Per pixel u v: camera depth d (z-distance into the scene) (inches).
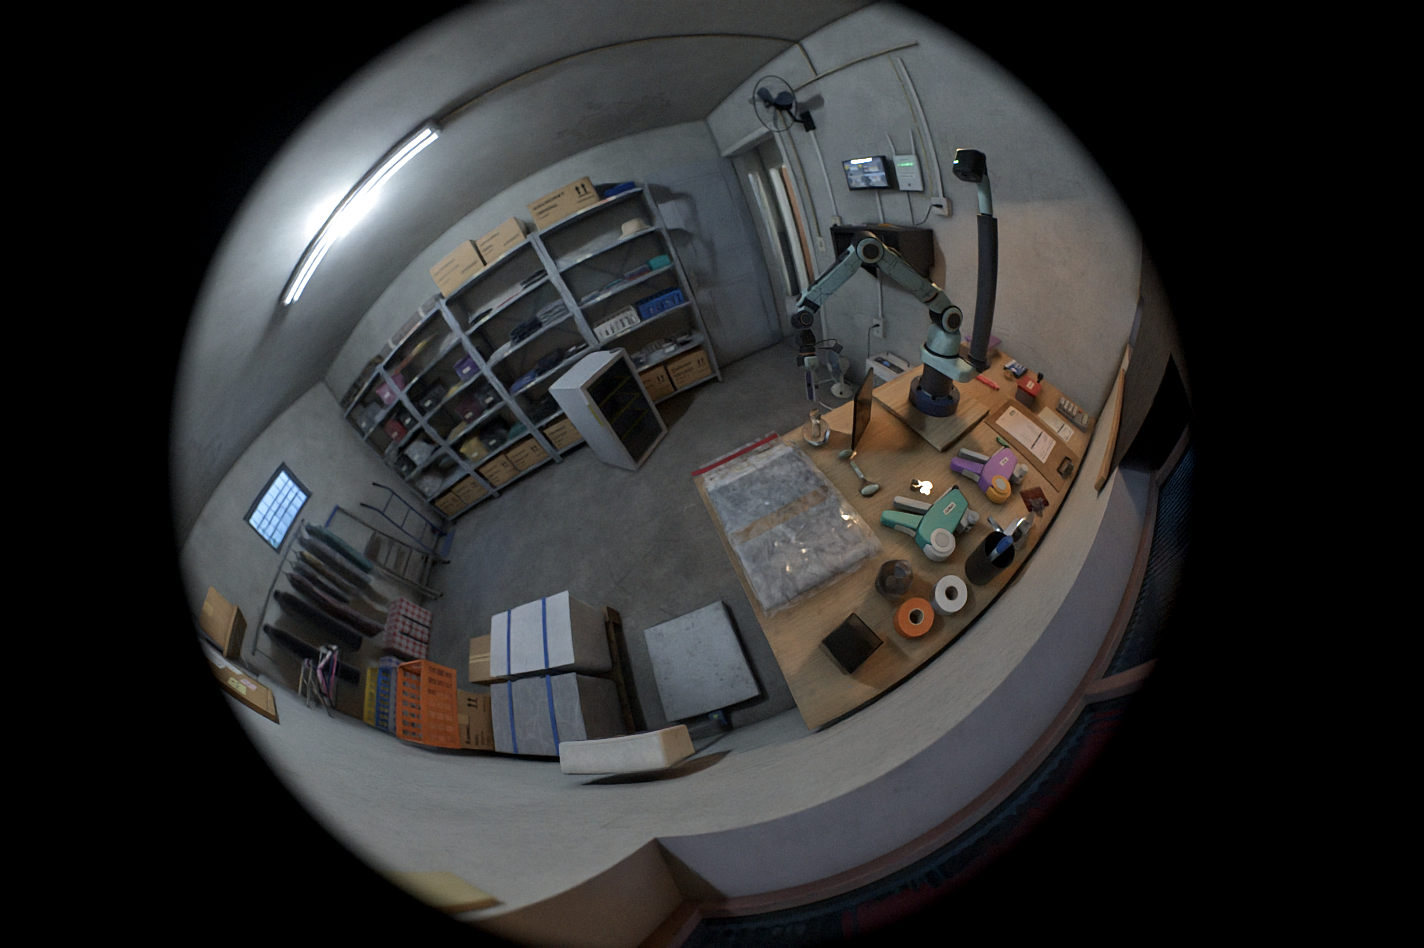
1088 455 10.59
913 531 18.70
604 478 94.72
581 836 3.90
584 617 47.76
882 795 3.19
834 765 6.39
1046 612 4.21
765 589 21.56
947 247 27.81
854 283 58.55
